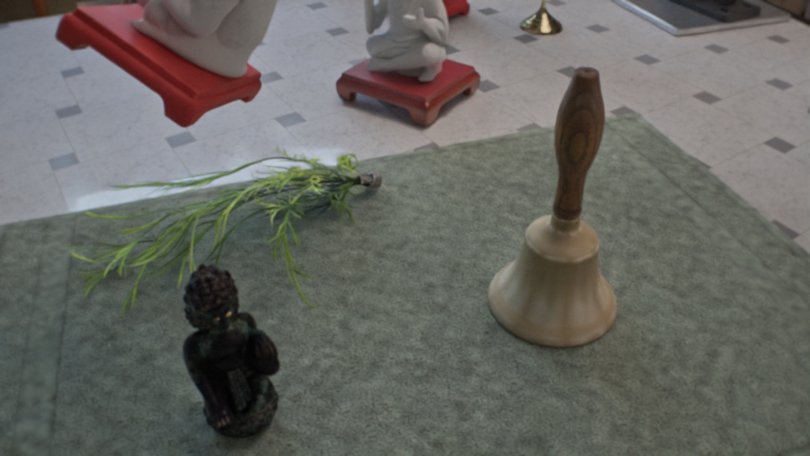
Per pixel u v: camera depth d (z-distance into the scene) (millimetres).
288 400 373
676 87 702
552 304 401
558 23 826
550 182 548
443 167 566
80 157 591
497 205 522
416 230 497
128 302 436
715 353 398
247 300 438
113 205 524
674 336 410
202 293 302
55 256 473
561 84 705
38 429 355
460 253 476
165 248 447
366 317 425
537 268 399
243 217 511
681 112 656
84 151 599
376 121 640
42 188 551
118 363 394
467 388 380
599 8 896
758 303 433
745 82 714
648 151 588
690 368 389
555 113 653
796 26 856
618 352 400
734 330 413
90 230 498
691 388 377
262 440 352
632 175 556
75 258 472
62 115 656
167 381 383
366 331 416
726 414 362
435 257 472
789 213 520
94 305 433
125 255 445
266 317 425
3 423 358
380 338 411
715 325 417
